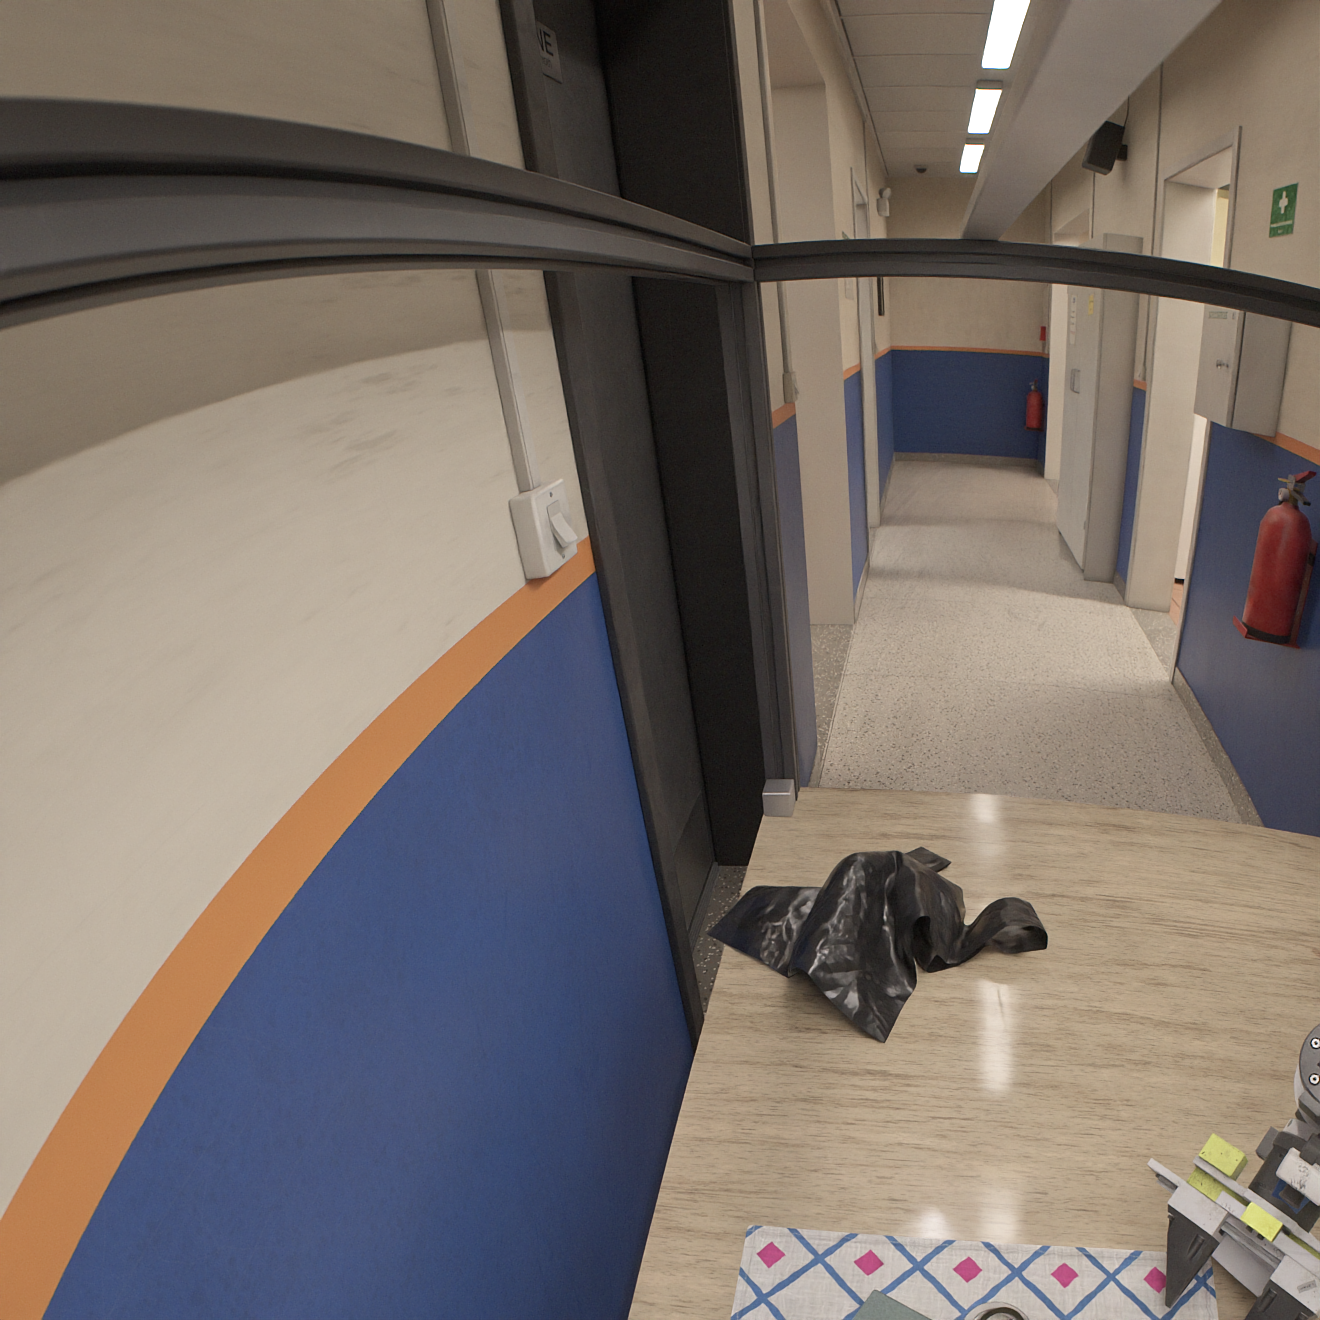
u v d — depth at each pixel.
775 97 1.477
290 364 0.276
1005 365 5.220
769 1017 0.857
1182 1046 0.803
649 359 1.167
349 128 0.223
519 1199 0.734
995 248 0.501
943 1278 0.676
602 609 0.748
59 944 0.255
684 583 1.576
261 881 0.374
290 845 0.392
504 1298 0.713
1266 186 1.161
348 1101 0.476
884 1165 0.744
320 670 0.382
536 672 0.639
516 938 0.682
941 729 2.623
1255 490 1.795
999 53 1.563
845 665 2.993
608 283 0.961
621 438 1.173
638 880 0.973
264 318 0.246
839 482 2.754
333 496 0.346
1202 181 1.665
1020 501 4.966
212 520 0.272
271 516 0.308
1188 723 2.655
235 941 0.362
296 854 0.398
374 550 0.396
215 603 0.293
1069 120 0.161
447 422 0.422
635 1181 1.063
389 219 0.147
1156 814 1.050
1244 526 1.929
